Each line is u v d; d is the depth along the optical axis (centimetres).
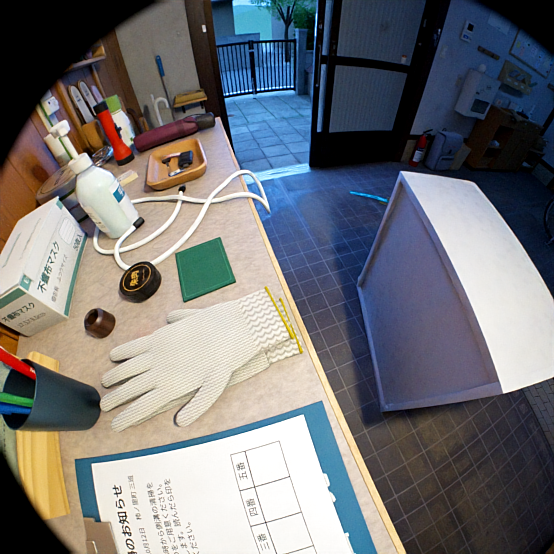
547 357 39.3
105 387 20.5
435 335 61.6
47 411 11.9
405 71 138.9
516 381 36.6
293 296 131.4
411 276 73.8
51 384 13.1
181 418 18.5
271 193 179.7
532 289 48.6
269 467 18.3
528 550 63.1
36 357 17.2
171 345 21.7
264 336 23.0
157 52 75.9
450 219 58.8
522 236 181.9
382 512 17.0
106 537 12.3
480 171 243.2
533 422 99.3
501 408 104.0
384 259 96.0
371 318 117.9
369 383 109.4
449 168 229.9
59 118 31.8
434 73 141.4
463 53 124.4
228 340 22.4
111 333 23.6
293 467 18.5
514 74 136.3
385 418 101.4
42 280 19.8
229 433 19.6
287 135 243.6
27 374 12.2
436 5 85.7
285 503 16.9
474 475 87.5
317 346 117.5
